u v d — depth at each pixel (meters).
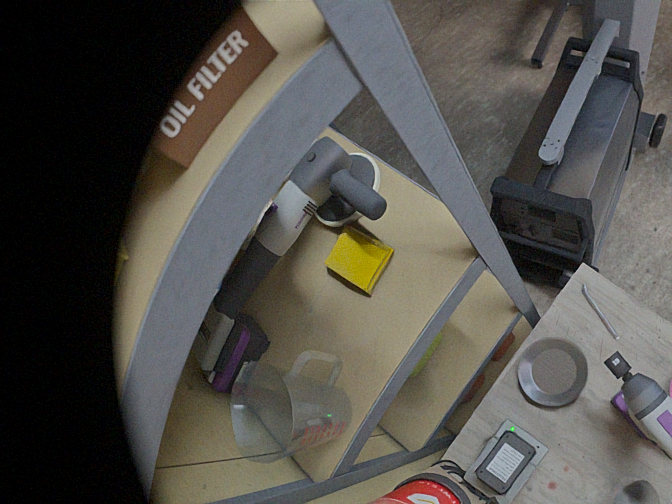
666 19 2.189
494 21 2.179
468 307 0.942
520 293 0.835
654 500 0.894
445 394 0.910
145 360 0.135
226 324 0.419
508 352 1.327
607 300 0.966
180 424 0.327
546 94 1.186
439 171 0.333
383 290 0.538
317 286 0.539
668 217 1.950
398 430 0.896
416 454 0.852
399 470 0.774
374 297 0.536
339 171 0.459
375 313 0.533
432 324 0.541
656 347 0.949
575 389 0.910
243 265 0.429
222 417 0.427
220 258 0.171
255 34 0.125
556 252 1.213
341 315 0.532
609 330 0.949
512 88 2.074
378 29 0.170
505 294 0.946
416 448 0.890
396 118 0.242
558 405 0.893
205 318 0.411
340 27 0.147
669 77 2.095
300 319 0.531
